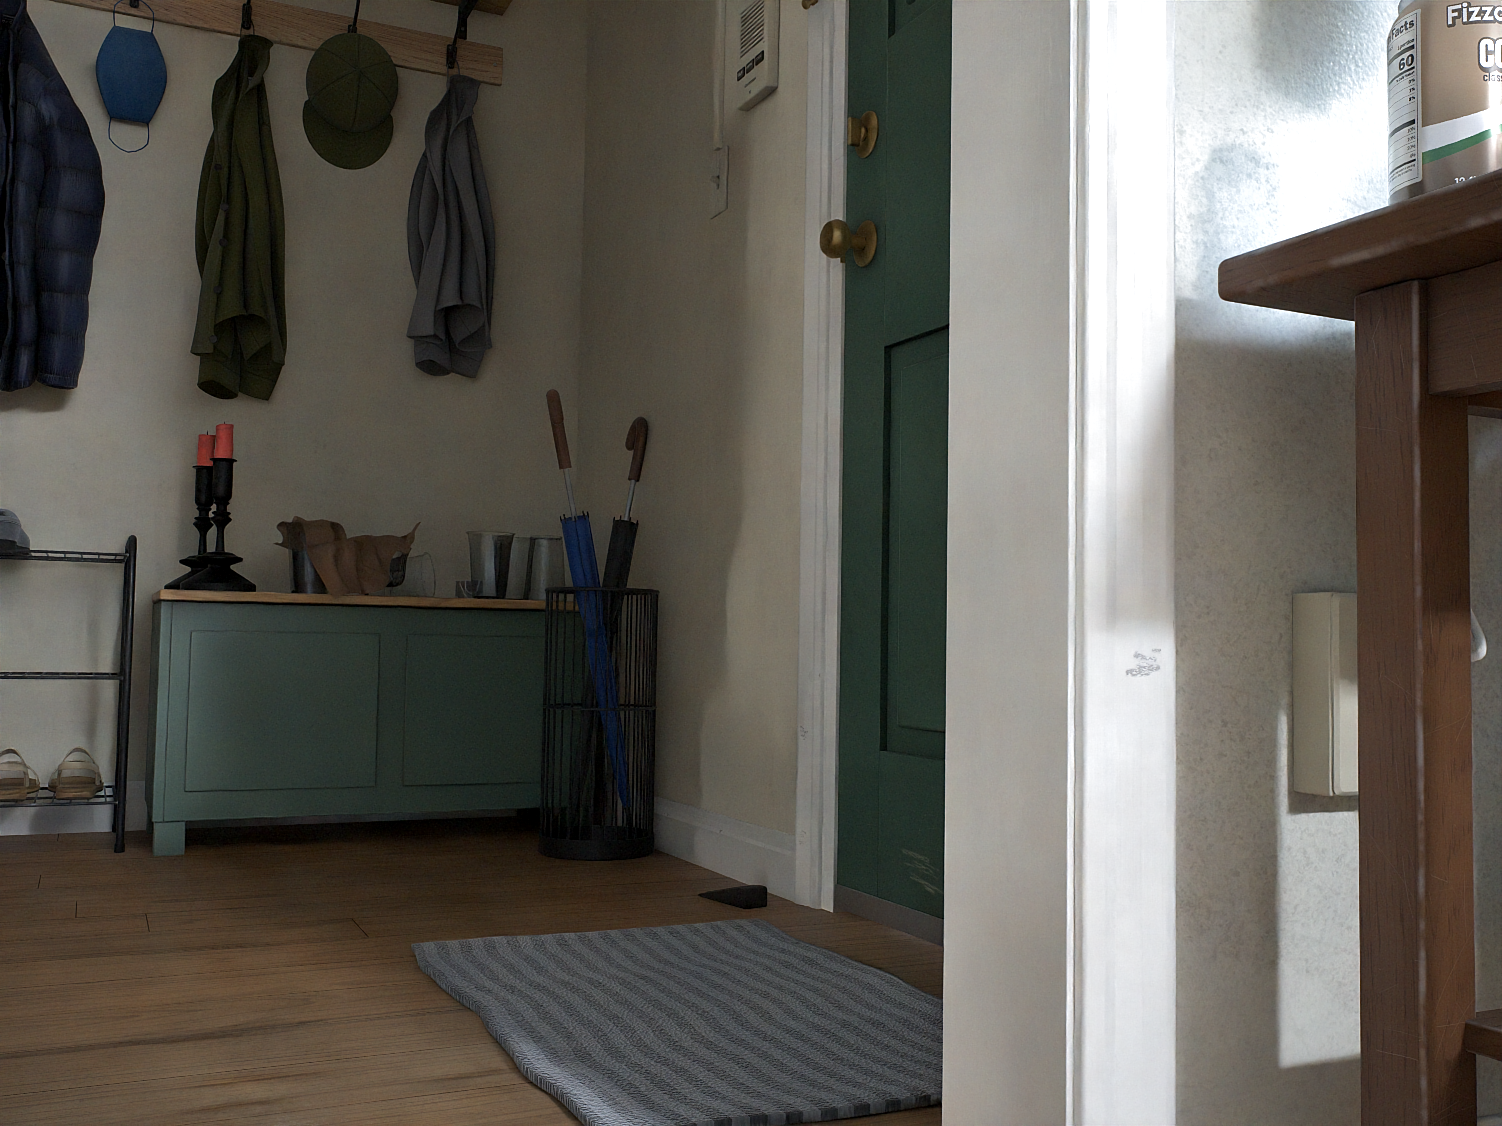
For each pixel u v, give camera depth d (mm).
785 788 2154
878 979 1562
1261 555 819
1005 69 831
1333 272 707
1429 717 702
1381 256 678
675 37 2708
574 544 2467
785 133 2248
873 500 1953
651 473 2729
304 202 2925
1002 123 832
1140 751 756
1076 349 767
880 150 1976
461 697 2635
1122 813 753
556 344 3149
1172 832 759
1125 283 770
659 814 2582
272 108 2906
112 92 2735
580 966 1619
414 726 2595
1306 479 838
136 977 1556
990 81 845
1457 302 699
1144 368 769
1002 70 834
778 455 2223
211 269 2686
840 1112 1125
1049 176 788
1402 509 714
